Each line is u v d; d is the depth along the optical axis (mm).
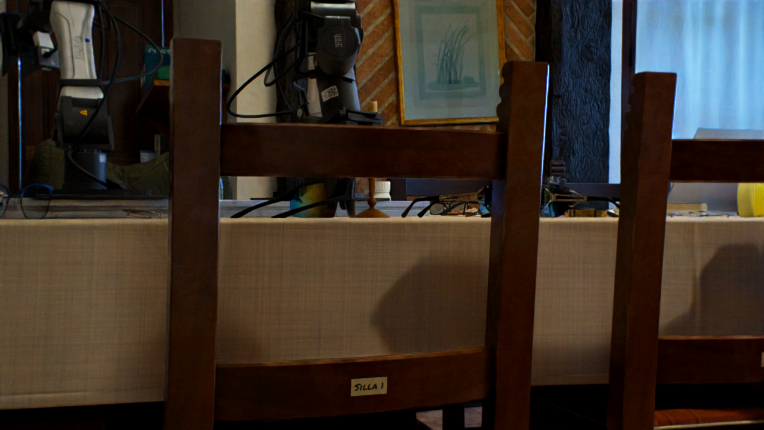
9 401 1033
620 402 1190
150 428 2237
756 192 1671
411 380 1033
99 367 1059
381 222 1168
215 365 969
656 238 1173
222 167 953
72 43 1544
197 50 924
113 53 4952
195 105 929
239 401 982
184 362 956
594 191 3312
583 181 3612
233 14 3352
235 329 1108
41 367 1040
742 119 3953
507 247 1073
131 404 2590
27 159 4809
